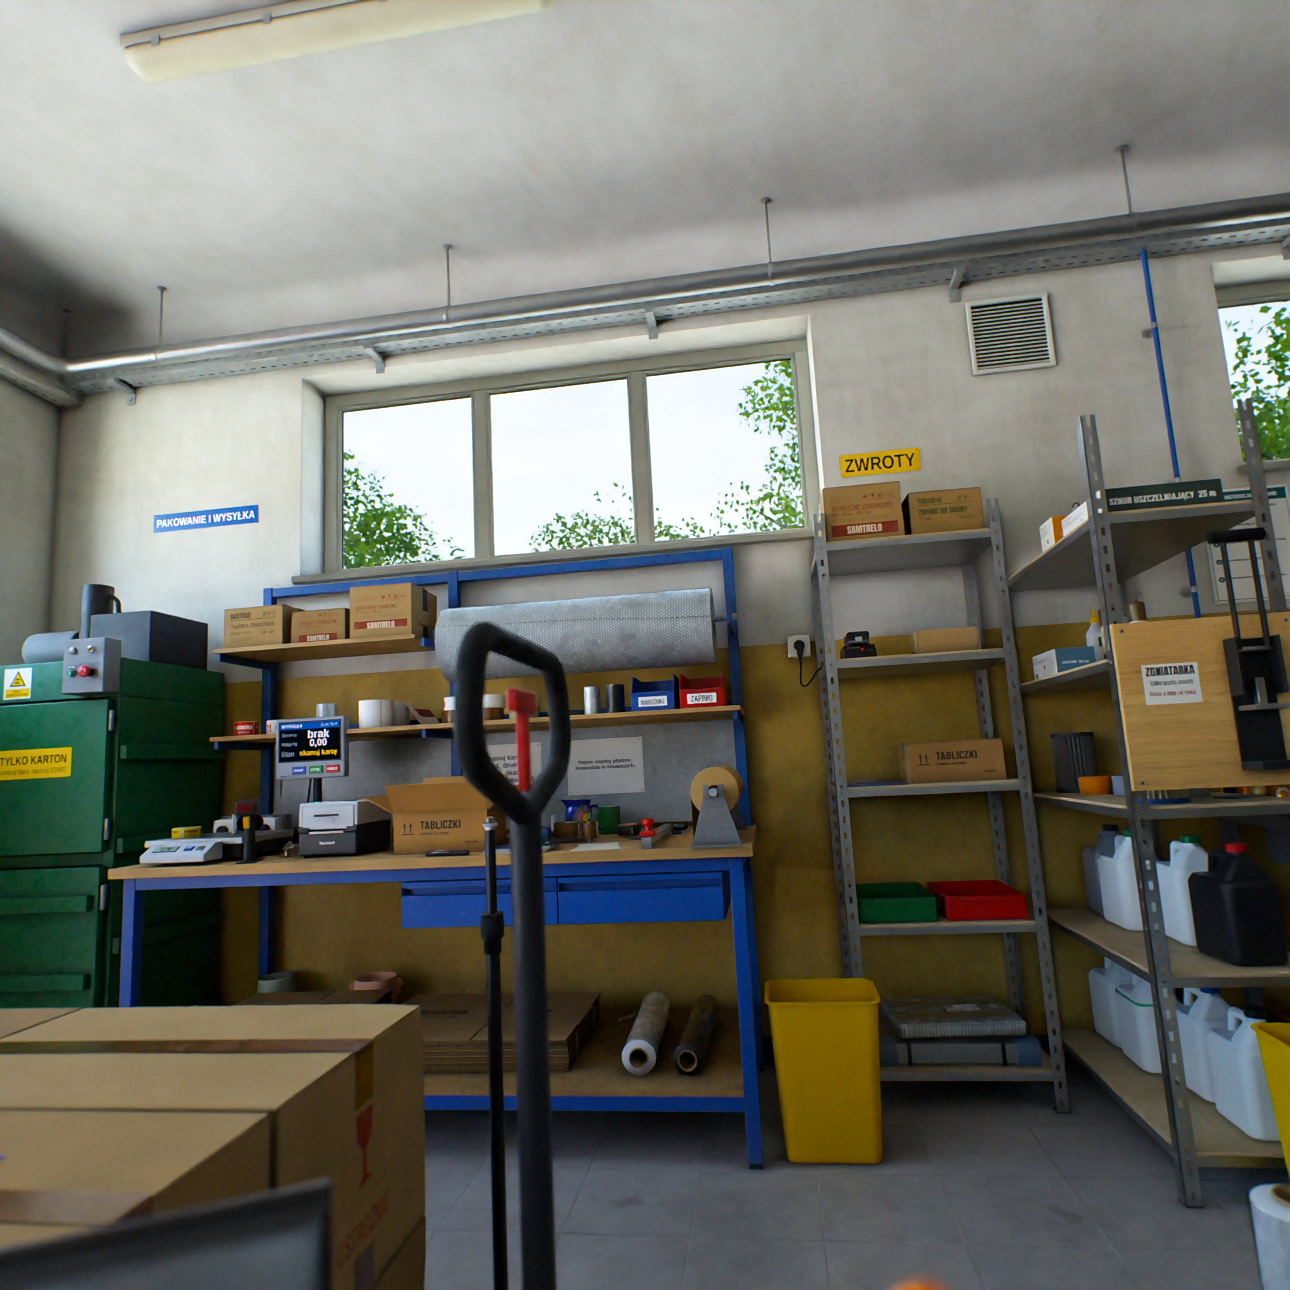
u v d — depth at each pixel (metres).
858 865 2.982
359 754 3.283
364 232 3.248
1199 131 2.938
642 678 3.193
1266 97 2.797
